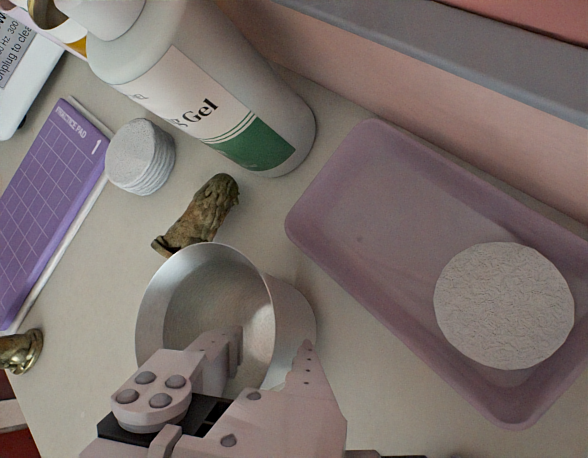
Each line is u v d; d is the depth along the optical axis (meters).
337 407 0.127
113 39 0.156
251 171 0.261
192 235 0.247
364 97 0.223
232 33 0.179
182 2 0.151
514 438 0.174
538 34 0.115
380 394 0.204
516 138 0.145
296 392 0.135
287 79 0.279
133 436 0.107
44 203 0.361
